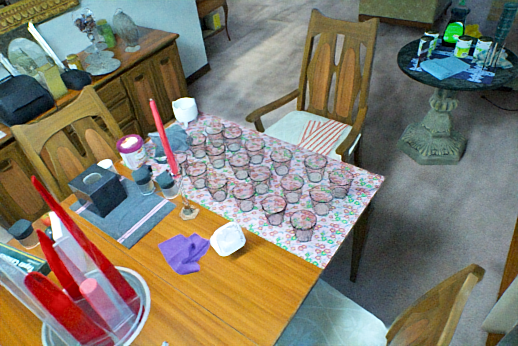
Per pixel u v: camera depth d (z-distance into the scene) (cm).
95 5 259.8
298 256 125.4
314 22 200.0
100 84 228.5
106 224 143.6
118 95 243.9
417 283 193.0
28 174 211.7
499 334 172.5
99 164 155.6
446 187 237.4
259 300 115.5
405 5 366.6
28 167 210.0
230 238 124.5
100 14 265.0
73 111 158.6
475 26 368.9
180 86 288.6
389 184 244.0
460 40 213.6
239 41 421.4
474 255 201.3
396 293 190.3
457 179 241.4
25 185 212.2
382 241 213.3
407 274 197.2
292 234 132.0
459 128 277.1
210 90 351.1
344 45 196.6
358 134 189.0
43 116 205.5
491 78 201.4
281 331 108.0
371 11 389.0
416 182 243.0
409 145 259.5
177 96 289.3
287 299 114.8
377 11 385.6
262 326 109.6
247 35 430.8
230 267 125.0
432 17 360.5
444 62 216.6
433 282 192.6
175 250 131.3
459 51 217.1
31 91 195.9
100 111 166.2
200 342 108.0
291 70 363.1
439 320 82.5
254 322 110.7
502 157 251.5
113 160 176.7
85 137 164.9
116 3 272.4
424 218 221.9
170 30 322.4
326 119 222.3
